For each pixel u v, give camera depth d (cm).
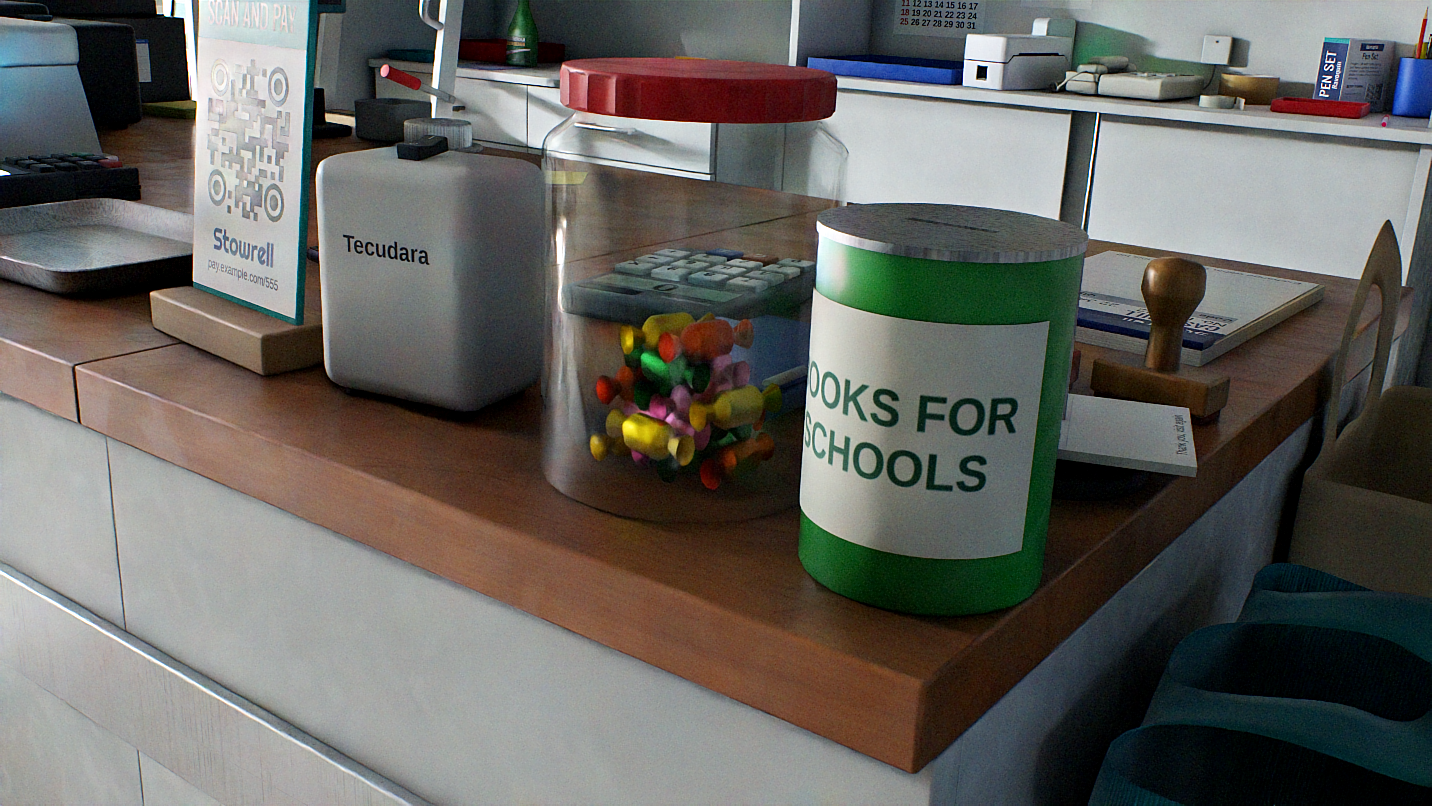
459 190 52.6
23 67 106.9
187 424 56.6
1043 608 43.2
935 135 252.8
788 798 42.2
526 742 49.5
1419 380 241.5
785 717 39.9
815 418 41.4
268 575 57.6
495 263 54.6
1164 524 52.6
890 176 260.5
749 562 43.8
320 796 57.5
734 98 42.7
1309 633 60.5
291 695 58.6
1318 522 68.5
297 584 56.4
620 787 46.9
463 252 53.2
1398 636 51.0
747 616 40.1
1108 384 61.9
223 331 62.5
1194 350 68.8
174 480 60.6
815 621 39.9
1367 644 58.9
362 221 55.0
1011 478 39.5
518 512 47.0
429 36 342.2
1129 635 52.0
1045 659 44.6
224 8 63.4
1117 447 50.0
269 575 57.5
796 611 40.5
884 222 40.8
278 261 62.3
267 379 60.5
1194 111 219.6
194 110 153.6
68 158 100.4
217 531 59.3
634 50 332.5
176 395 57.8
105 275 72.9
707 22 317.5
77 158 100.6
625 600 43.0
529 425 55.9
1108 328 71.5
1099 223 239.6
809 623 39.8
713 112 42.8
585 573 43.8
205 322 63.5
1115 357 62.4
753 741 42.6
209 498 59.1
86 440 64.7
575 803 48.6
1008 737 43.2
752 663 40.3
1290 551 70.5
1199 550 58.1
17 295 73.1
